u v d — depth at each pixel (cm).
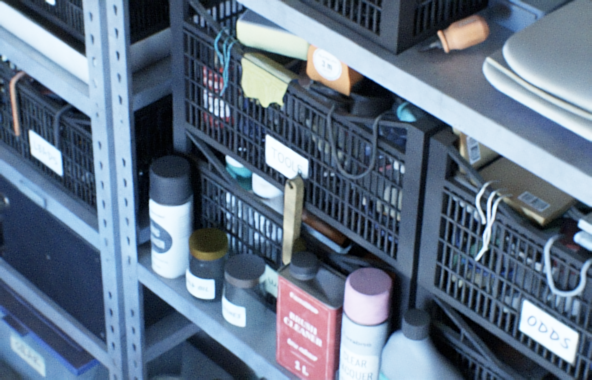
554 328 189.9
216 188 260.4
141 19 239.7
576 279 183.3
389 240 212.4
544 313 190.2
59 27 249.0
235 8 232.3
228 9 247.8
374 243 210.5
